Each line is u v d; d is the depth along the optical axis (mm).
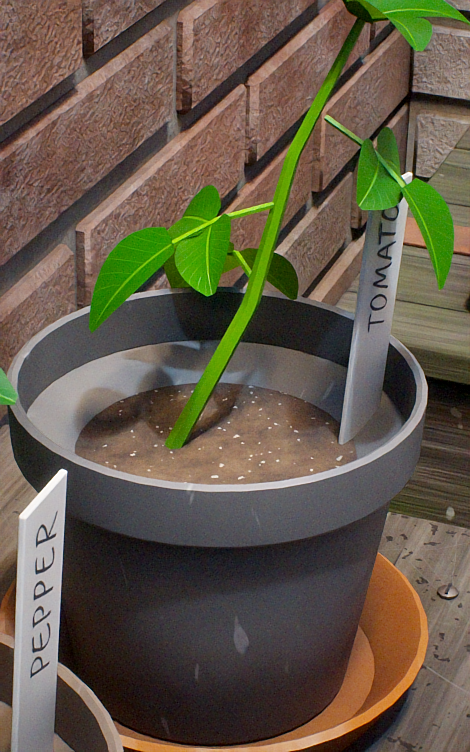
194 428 549
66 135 896
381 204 484
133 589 509
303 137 496
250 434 547
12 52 819
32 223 879
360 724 528
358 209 1424
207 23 1037
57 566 386
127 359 574
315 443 542
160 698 531
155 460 533
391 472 502
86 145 920
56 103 887
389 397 555
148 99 985
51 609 390
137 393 566
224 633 513
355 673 572
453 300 895
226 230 495
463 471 888
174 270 579
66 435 542
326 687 548
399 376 546
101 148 939
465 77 1461
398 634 574
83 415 553
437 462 891
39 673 393
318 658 534
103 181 963
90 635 535
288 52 1187
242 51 1101
